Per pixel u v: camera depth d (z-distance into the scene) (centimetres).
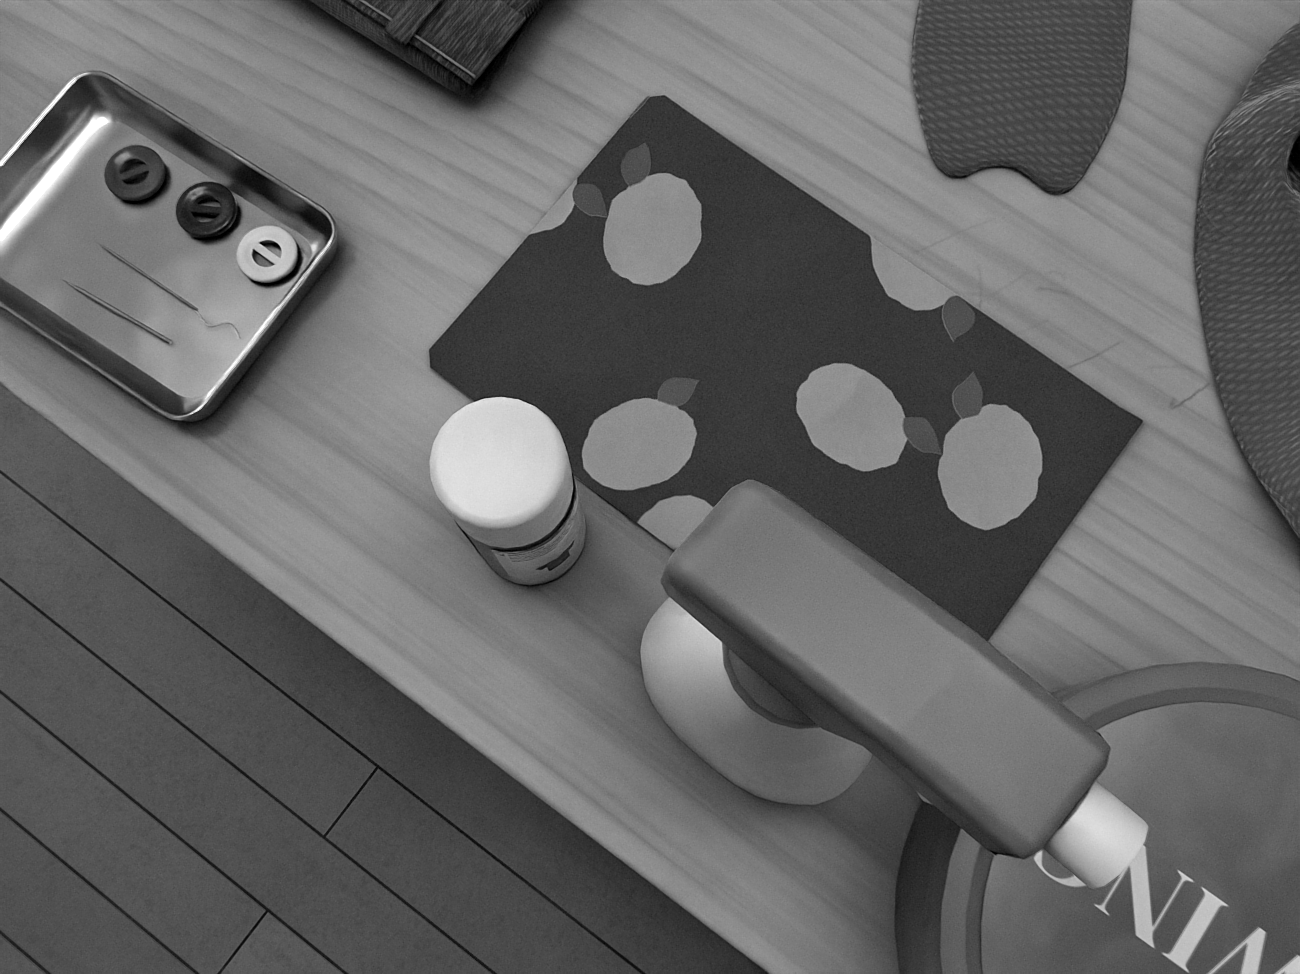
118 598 125.6
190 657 124.1
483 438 35.3
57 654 124.2
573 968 116.9
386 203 48.6
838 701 20.6
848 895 42.2
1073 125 48.9
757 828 42.8
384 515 45.5
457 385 46.6
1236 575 44.9
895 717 20.2
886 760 21.2
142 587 125.8
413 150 49.1
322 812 120.4
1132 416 46.1
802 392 46.4
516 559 39.3
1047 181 48.4
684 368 46.7
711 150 48.8
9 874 119.1
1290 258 46.2
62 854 119.5
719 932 42.0
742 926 42.0
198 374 46.7
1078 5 50.1
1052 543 45.0
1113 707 36.8
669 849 42.6
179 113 49.6
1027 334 47.2
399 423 46.4
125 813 120.4
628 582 44.9
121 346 47.0
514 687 44.0
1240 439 45.7
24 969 117.0
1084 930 35.3
